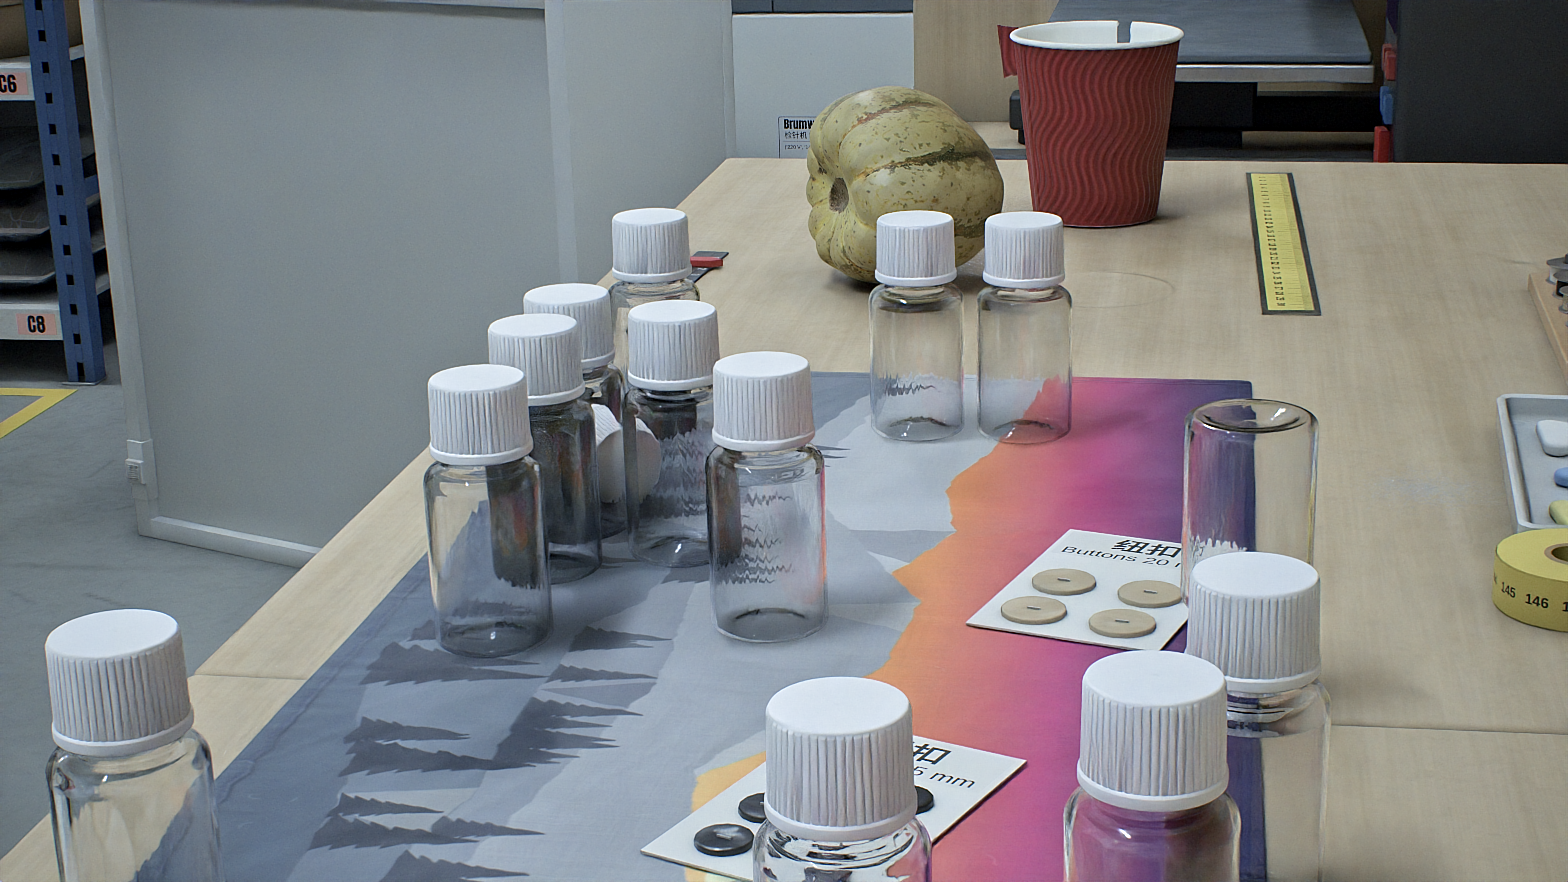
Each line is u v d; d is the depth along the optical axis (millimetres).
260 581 3077
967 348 1027
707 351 760
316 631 737
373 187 2900
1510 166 1370
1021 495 836
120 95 3077
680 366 756
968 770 623
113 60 3067
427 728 662
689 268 905
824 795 457
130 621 519
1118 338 1036
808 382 699
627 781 626
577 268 2753
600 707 672
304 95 2917
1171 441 892
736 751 642
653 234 891
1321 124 1854
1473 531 792
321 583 776
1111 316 1072
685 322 753
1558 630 708
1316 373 976
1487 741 637
